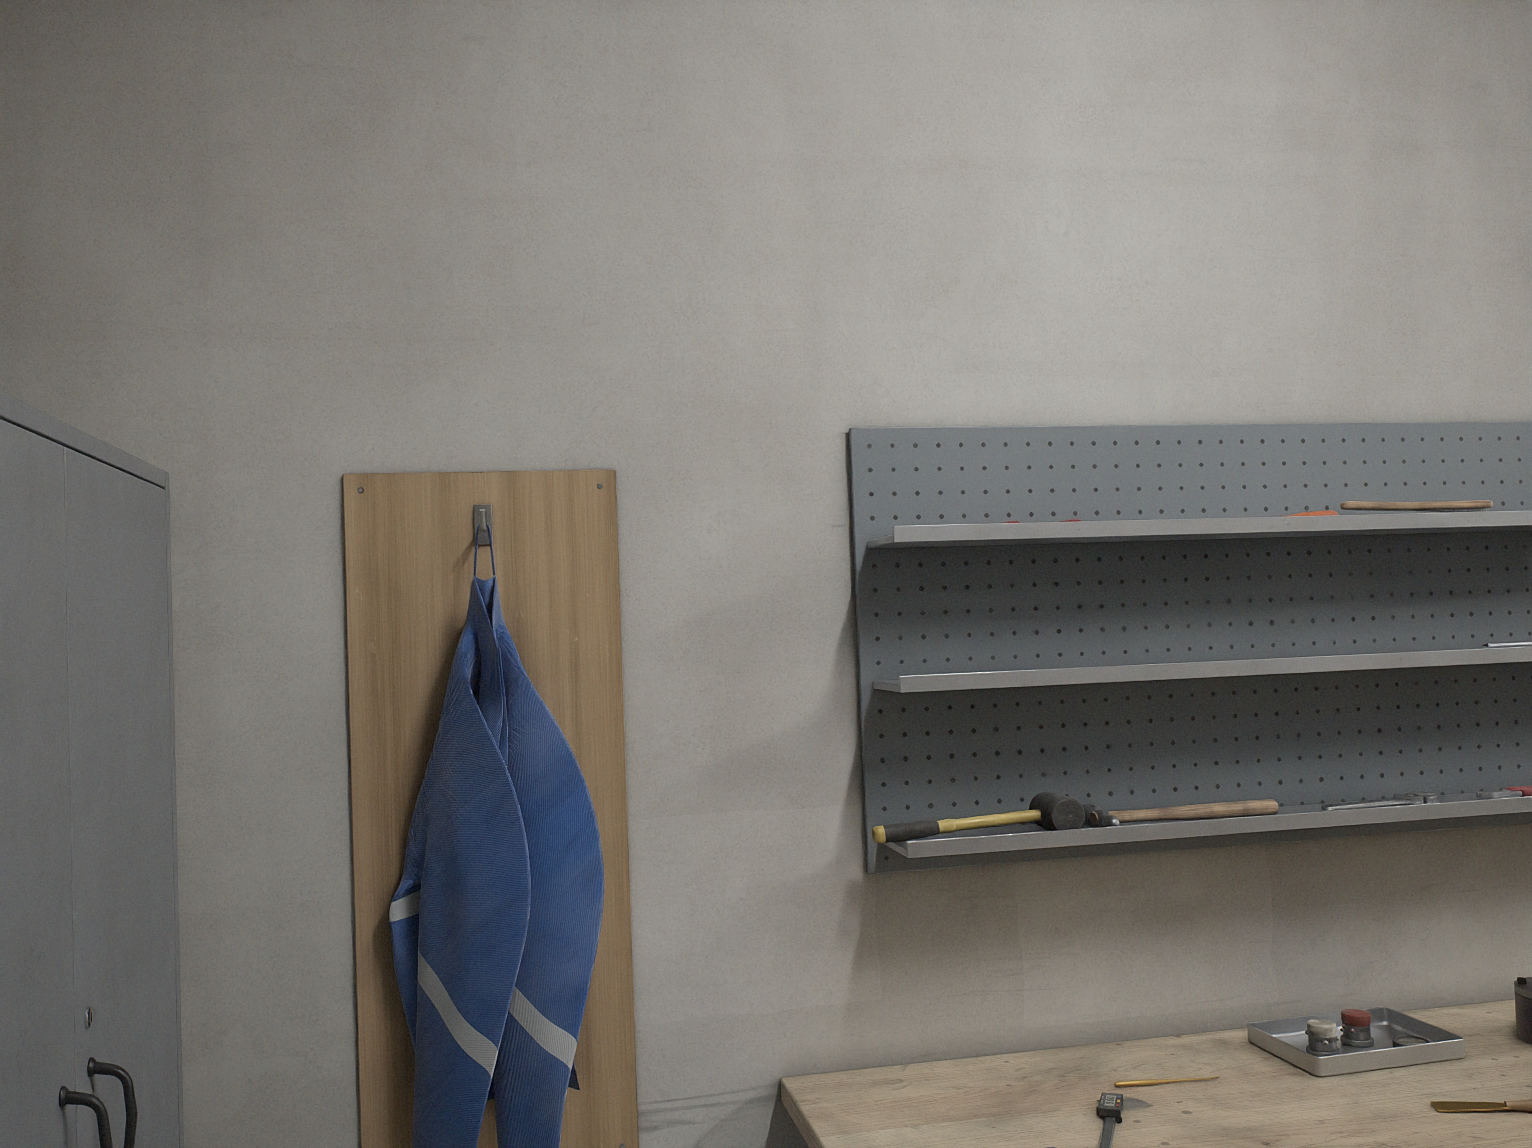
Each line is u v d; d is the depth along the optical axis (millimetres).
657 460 2021
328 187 1945
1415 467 2255
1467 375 2301
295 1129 1879
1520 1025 2051
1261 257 2234
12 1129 1194
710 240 2052
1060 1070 1995
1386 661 2065
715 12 2069
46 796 1308
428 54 1981
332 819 1907
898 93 2122
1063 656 2117
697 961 1999
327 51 1953
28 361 1856
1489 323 2314
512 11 2008
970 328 2128
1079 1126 1774
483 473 1962
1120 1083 1912
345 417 1935
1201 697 2160
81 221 1877
